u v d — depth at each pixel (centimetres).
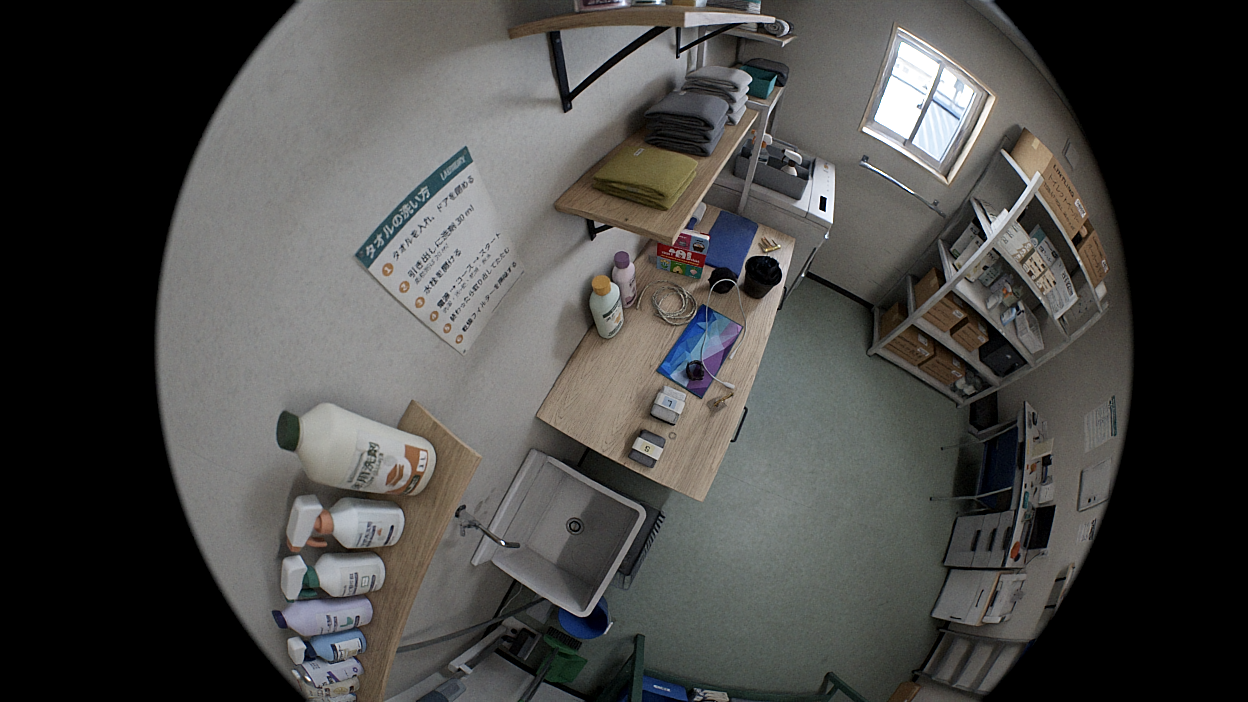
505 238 48.1
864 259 172.3
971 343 121.9
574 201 55.2
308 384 21.2
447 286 40.4
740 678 98.9
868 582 118.7
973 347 122.3
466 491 64.6
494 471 75.7
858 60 72.8
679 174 52.9
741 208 120.9
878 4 37.8
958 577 87.7
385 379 34.3
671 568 137.0
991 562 60.5
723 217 120.6
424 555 29.9
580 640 115.9
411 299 34.7
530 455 91.9
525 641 108.9
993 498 89.9
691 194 55.3
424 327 39.1
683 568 136.7
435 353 43.2
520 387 74.2
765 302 103.0
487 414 64.1
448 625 67.7
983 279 102.5
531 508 104.0
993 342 110.2
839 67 82.2
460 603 74.6
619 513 118.2
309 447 15.8
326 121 11.7
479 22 18.9
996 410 147.1
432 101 22.4
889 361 184.0
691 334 97.6
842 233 167.2
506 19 21.6
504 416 71.7
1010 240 61.1
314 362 21.7
